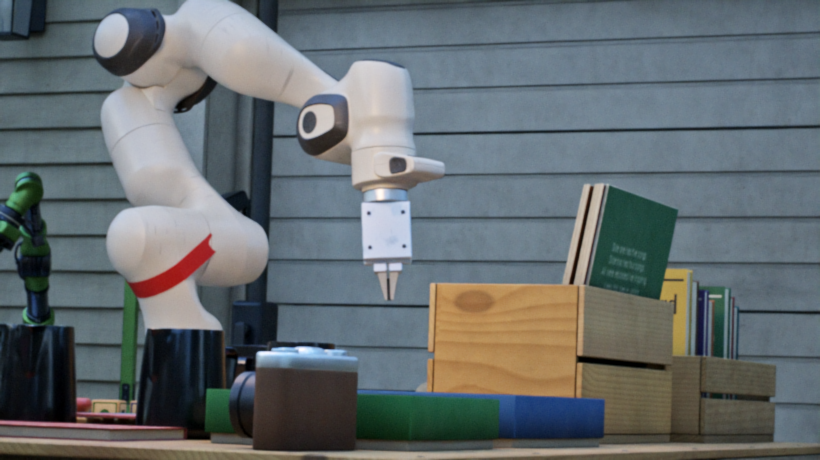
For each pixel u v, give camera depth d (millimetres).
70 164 6653
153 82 3159
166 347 2050
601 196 2570
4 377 2093
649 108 6167
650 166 6151
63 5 6705
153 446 1755
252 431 1806
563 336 2536
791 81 6017
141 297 3008
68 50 6677
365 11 6549
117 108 3151
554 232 6248
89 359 6564
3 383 2092
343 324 6487
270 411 1742
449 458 1743
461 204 6369
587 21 6262
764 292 5992
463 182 6372
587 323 2540
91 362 6558
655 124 6156
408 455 1747
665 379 2851
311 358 1773
